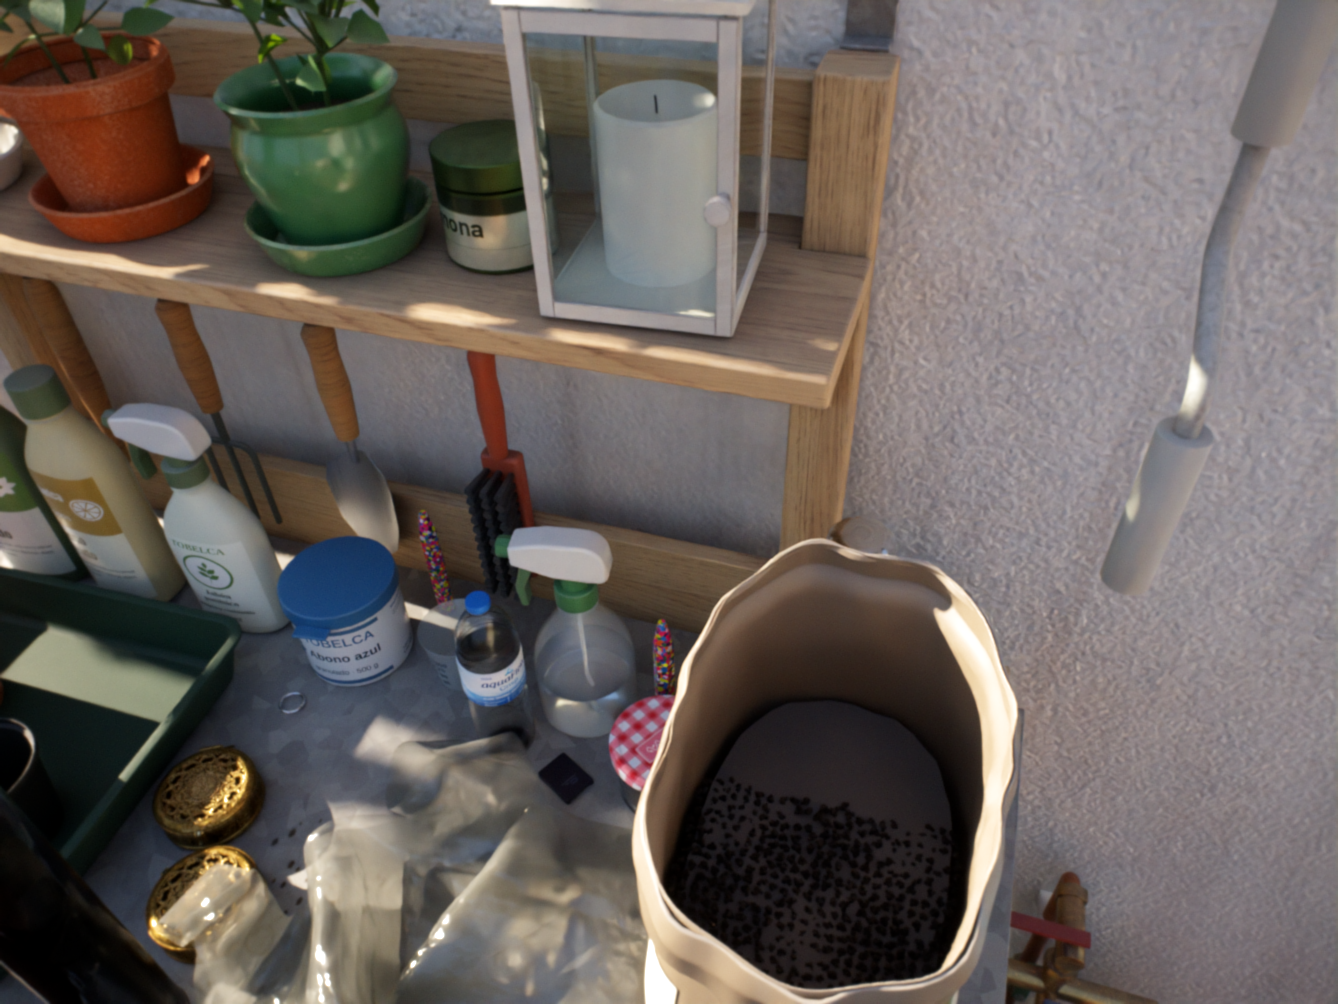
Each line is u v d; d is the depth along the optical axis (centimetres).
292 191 57.0
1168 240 61.6
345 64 61.5
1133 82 56.5
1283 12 43.3
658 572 87.3
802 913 54.6
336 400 81.0
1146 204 60.6
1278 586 75.9
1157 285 63.6
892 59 56.7
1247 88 46.1
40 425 81.9
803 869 56.9
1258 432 68.1
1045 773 99.1
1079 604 83.2
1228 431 68.7
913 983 39.0
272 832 77.2
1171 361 66.7
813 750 62.7
